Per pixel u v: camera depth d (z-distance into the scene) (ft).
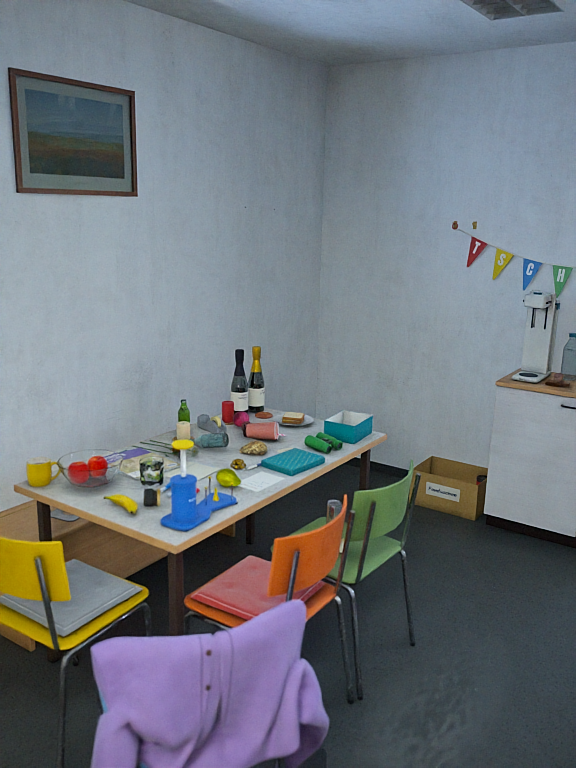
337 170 15.118
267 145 13.565
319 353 16.271
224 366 13.564
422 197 14.168
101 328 10.930
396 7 10.322
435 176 13.936
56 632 6.974
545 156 12.725
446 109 13.563
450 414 14.726
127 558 10.539
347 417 10.934
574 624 10.243
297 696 5.523
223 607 7.643
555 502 12.385
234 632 5.281
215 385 13.433
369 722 8.195
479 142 13.333
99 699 6.401
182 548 7.162
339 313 15.767
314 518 13.521
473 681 8.951
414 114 13.935
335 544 7.563
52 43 9.459
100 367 11.038
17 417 9.942
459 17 10.778
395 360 15.206
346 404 16.122
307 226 15.123
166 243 11.780
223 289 13.175
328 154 15.166
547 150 12.687
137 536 7.380
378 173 14.602
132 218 11.089
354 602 8.409
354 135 14.742
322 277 15.837
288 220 14.520
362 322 15.482
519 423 12.478
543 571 11.733
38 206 9.680
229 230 13.047
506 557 12.177
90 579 8.038
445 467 14.827
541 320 12.648
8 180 9.252
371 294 15.227
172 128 11.479
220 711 5.438
